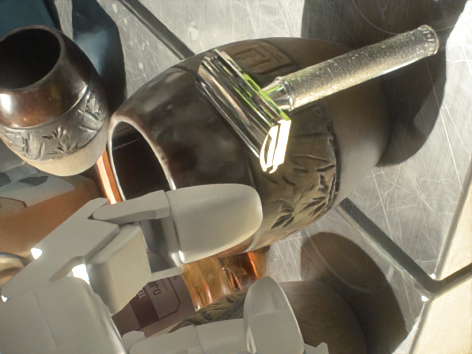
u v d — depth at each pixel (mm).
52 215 740
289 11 414
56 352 218
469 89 330
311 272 490
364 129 358
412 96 360
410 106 363
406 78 359
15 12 695
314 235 472
